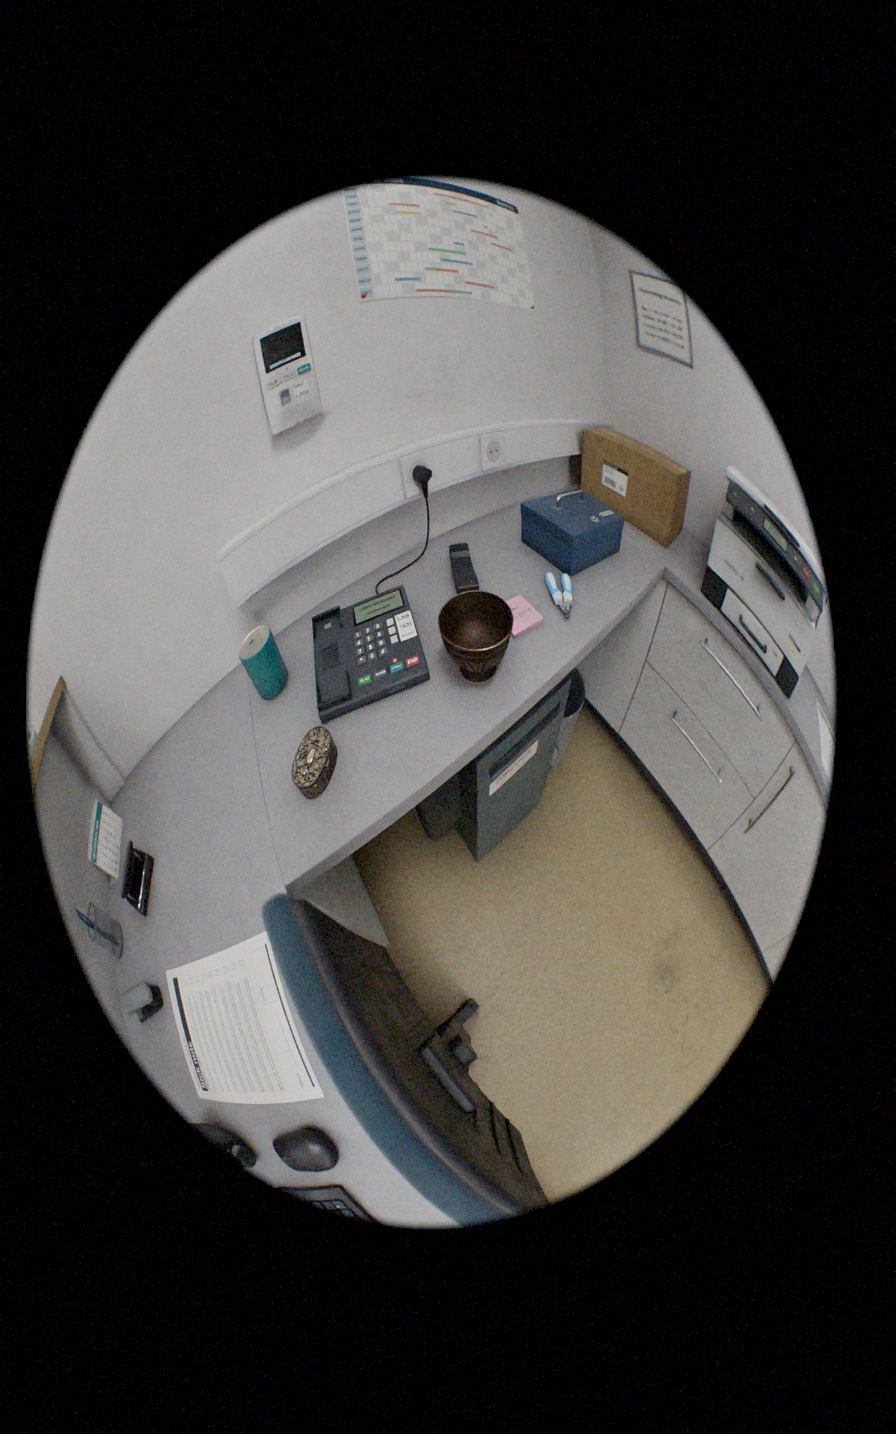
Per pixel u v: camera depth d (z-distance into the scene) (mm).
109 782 457
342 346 413
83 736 349
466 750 446
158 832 417
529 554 708
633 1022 579
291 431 471
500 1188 58
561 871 979
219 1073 177
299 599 688
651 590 740
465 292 425
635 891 856
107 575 311
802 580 177
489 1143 128
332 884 671
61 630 224
